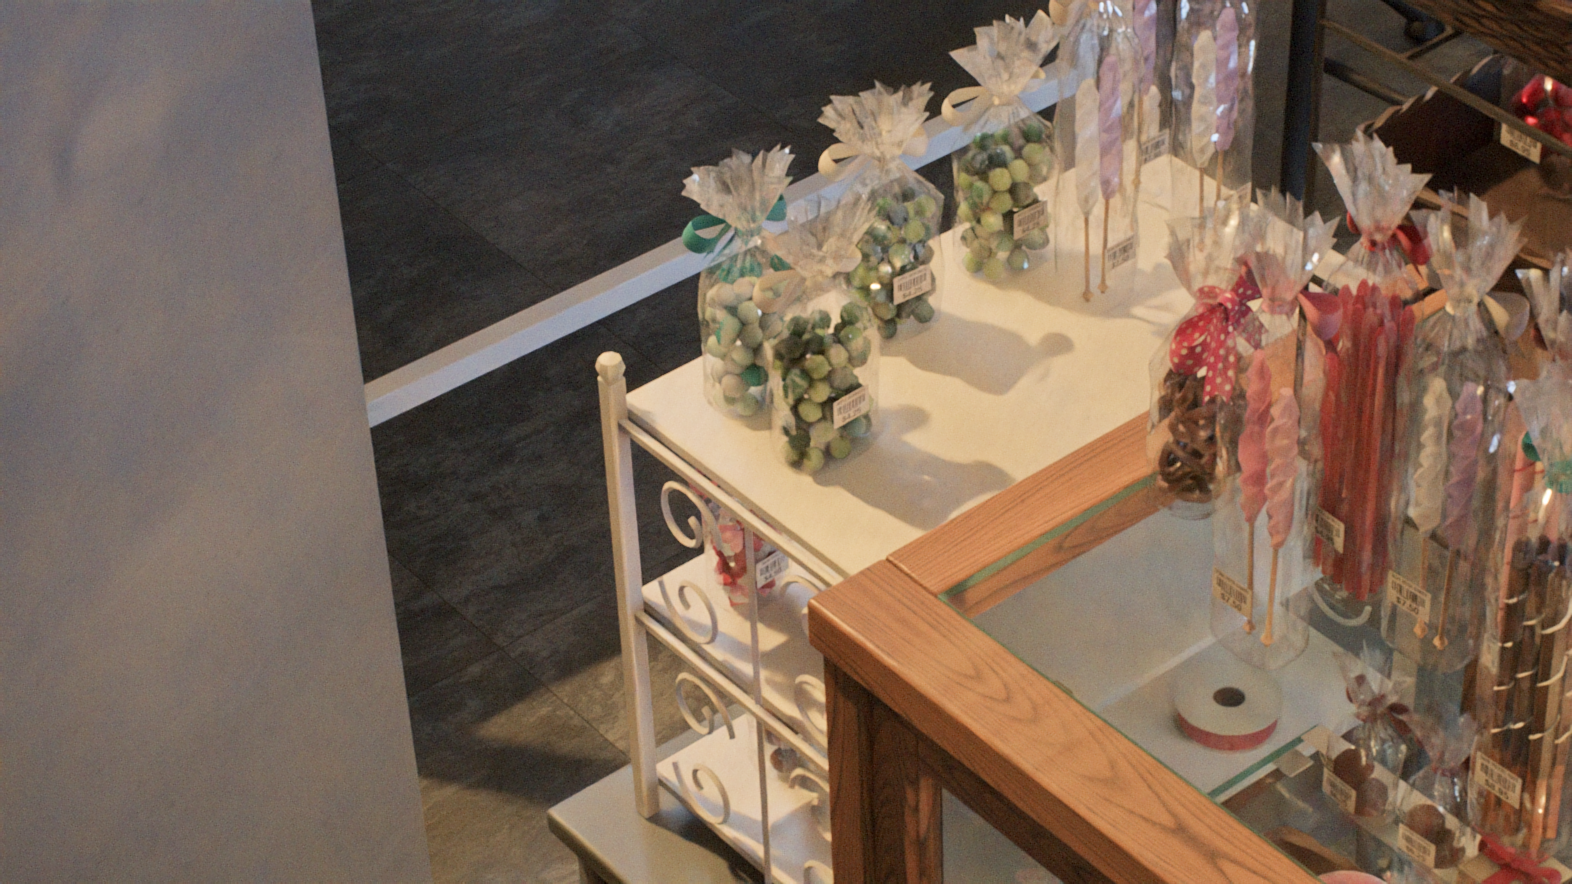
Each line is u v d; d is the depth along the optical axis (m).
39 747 1.761
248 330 1.719
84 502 1.705
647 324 4.088
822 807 2.610
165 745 1.815
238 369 1.726
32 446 1.668
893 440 2.390
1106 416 2.400
